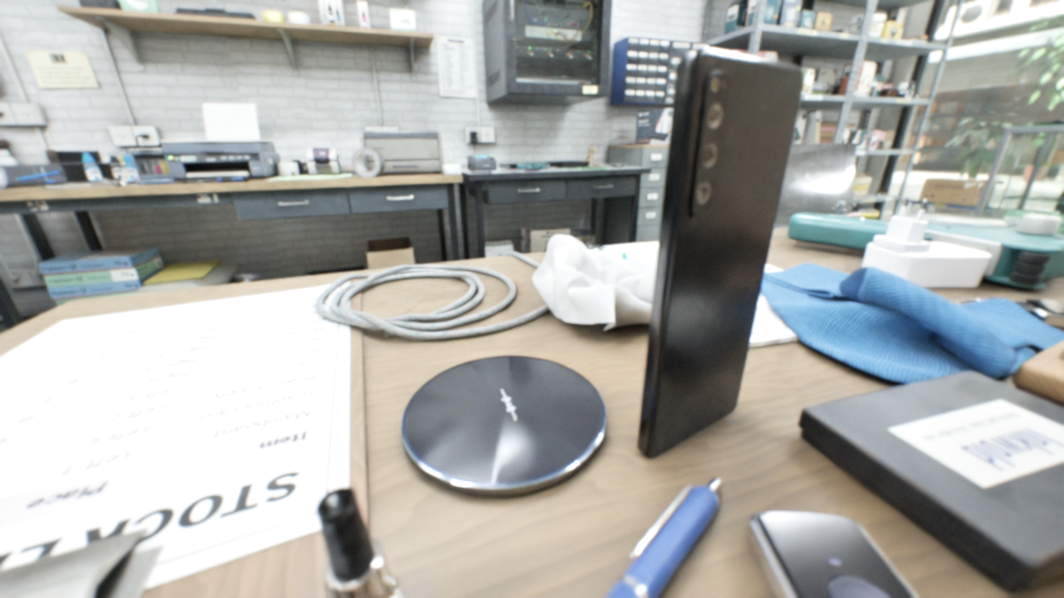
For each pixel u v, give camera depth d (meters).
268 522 0.135
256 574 0.119
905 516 0.139
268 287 0.384
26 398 0.207
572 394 0.200
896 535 0.132
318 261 2.250
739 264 0.156
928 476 0.136
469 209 2.439
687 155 0.122
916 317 0.230
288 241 2.166
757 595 0.115
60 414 0.194
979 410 0.168
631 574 0.112
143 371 0.231
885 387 0.212
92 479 0.155
